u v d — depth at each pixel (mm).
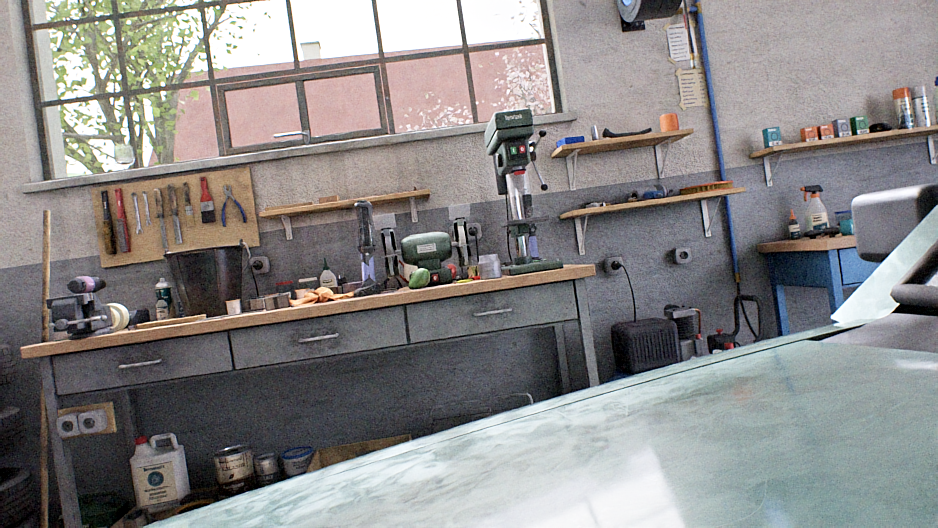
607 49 2815
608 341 2809
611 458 380
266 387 2713
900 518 228
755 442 342
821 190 2749
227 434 2702
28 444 2647
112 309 2354
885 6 2899
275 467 2546
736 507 272
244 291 2710
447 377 2762
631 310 2817
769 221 2860
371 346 2175
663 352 2494
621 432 427
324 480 533
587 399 557
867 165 2889
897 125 2807
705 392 472
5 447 2276
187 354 2136
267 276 2716
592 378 2222
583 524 298
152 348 2128
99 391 2135
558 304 2217
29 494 2377
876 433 309
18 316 2646
